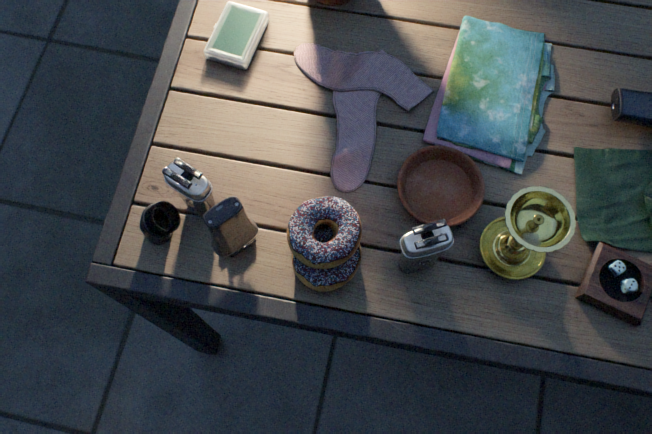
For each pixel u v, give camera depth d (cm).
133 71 177.5
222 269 81.7
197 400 146.1
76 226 161.6
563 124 88.6
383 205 84.6
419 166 85.7
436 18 95.2
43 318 153.2
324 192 85.4
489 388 146.2
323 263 70.8
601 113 89.1
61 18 184.1
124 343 151.0
